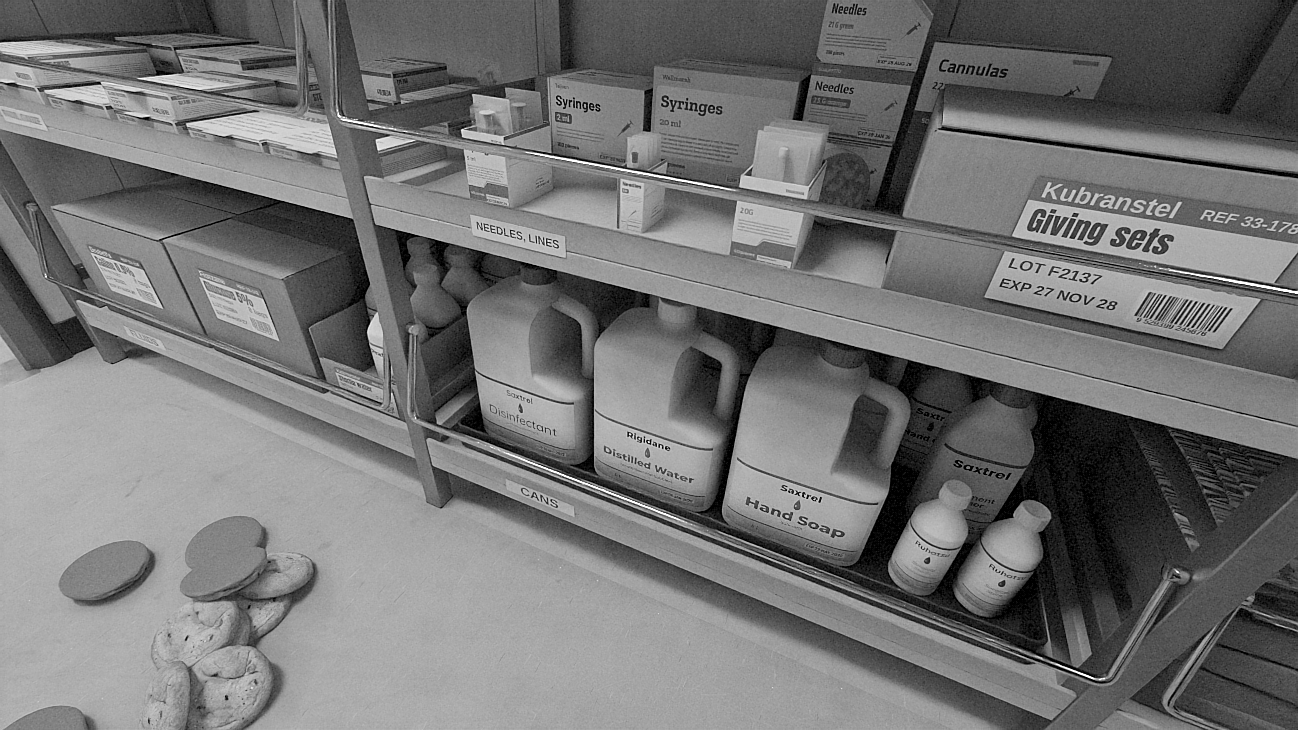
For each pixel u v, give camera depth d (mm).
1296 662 487
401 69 860
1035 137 369
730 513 720
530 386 746
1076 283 400
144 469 924
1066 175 372
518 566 810
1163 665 491
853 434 679
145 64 927
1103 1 612
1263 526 399
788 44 755
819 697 682
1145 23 607
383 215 605
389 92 858
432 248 1129
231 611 670
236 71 899
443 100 668
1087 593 596
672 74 680
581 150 790
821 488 632
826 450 602
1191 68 611
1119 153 361
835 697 683
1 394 1057
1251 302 363
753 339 834
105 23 1079
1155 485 629
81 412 1028
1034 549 585
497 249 563
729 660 714
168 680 588
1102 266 339
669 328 654
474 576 793
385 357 735
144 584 757
